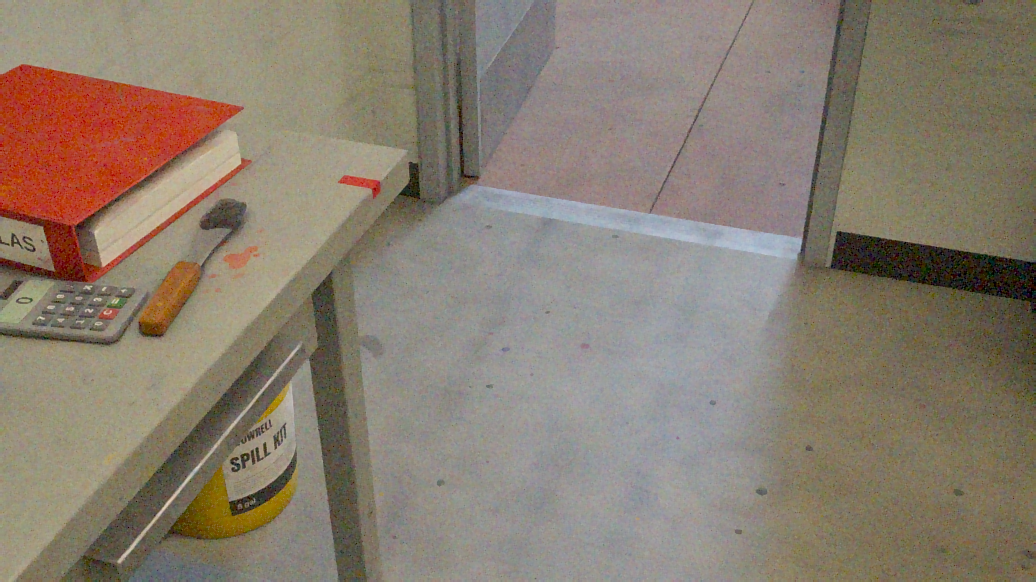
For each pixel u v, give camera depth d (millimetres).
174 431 900
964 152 2447
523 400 2300
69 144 1119
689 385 2337
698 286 2636
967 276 2594
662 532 2001
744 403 2289
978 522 2018
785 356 2416
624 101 3467
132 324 981
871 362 2398
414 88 2811
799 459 2153
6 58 1664
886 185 2544
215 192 1171
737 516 2032
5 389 909
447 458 2160
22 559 761
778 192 2998
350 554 1492
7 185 1051
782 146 3216
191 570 1672
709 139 3254
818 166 2622
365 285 2646
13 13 1662
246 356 988
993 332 2483
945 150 2458
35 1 1699
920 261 2612
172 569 1674
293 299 1052
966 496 2071
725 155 3173
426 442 2197
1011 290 2578
